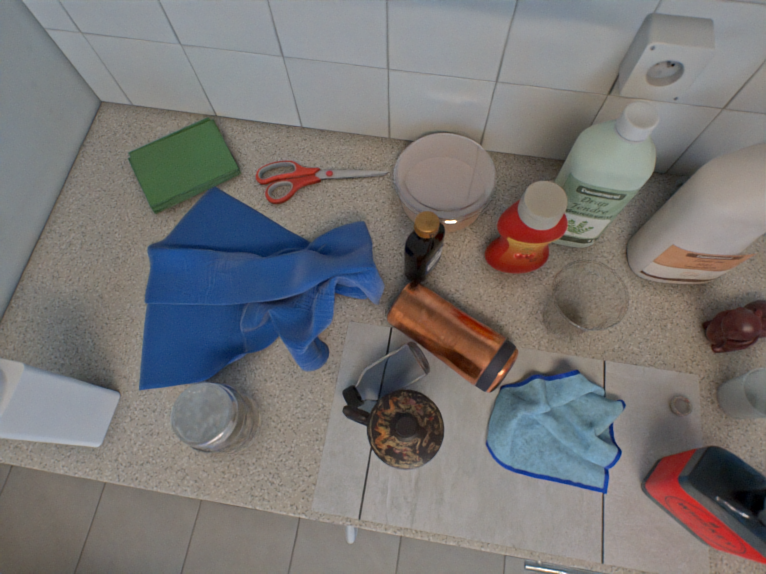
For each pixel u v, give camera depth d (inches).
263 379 27.34
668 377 27.11
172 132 33.35
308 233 30.52
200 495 25.26
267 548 56.01
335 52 26.84
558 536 24.39
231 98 31.77
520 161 32.22
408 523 24.67
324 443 26.08
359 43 26.01
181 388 27.21
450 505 24.95
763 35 21.96
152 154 31.74
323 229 30.61
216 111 33.26
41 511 57.64
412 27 24.56
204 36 27.29
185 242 30.29
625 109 21.10
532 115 28.84
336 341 28.06
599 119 28.27
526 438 25.92
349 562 55.43
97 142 33.12
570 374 25.58
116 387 27.27
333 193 31.52
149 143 32.12
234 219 30.86
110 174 32.21
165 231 30.68
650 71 23.27
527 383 26.45
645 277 28.85
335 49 26.65
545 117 28.82
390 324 28.39
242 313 28.58
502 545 24.30
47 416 21.87
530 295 28.92
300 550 55.91
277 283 26.93
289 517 57.13
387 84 28.46
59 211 31.27
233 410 22.26
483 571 54.97
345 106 30.73
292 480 25.47
